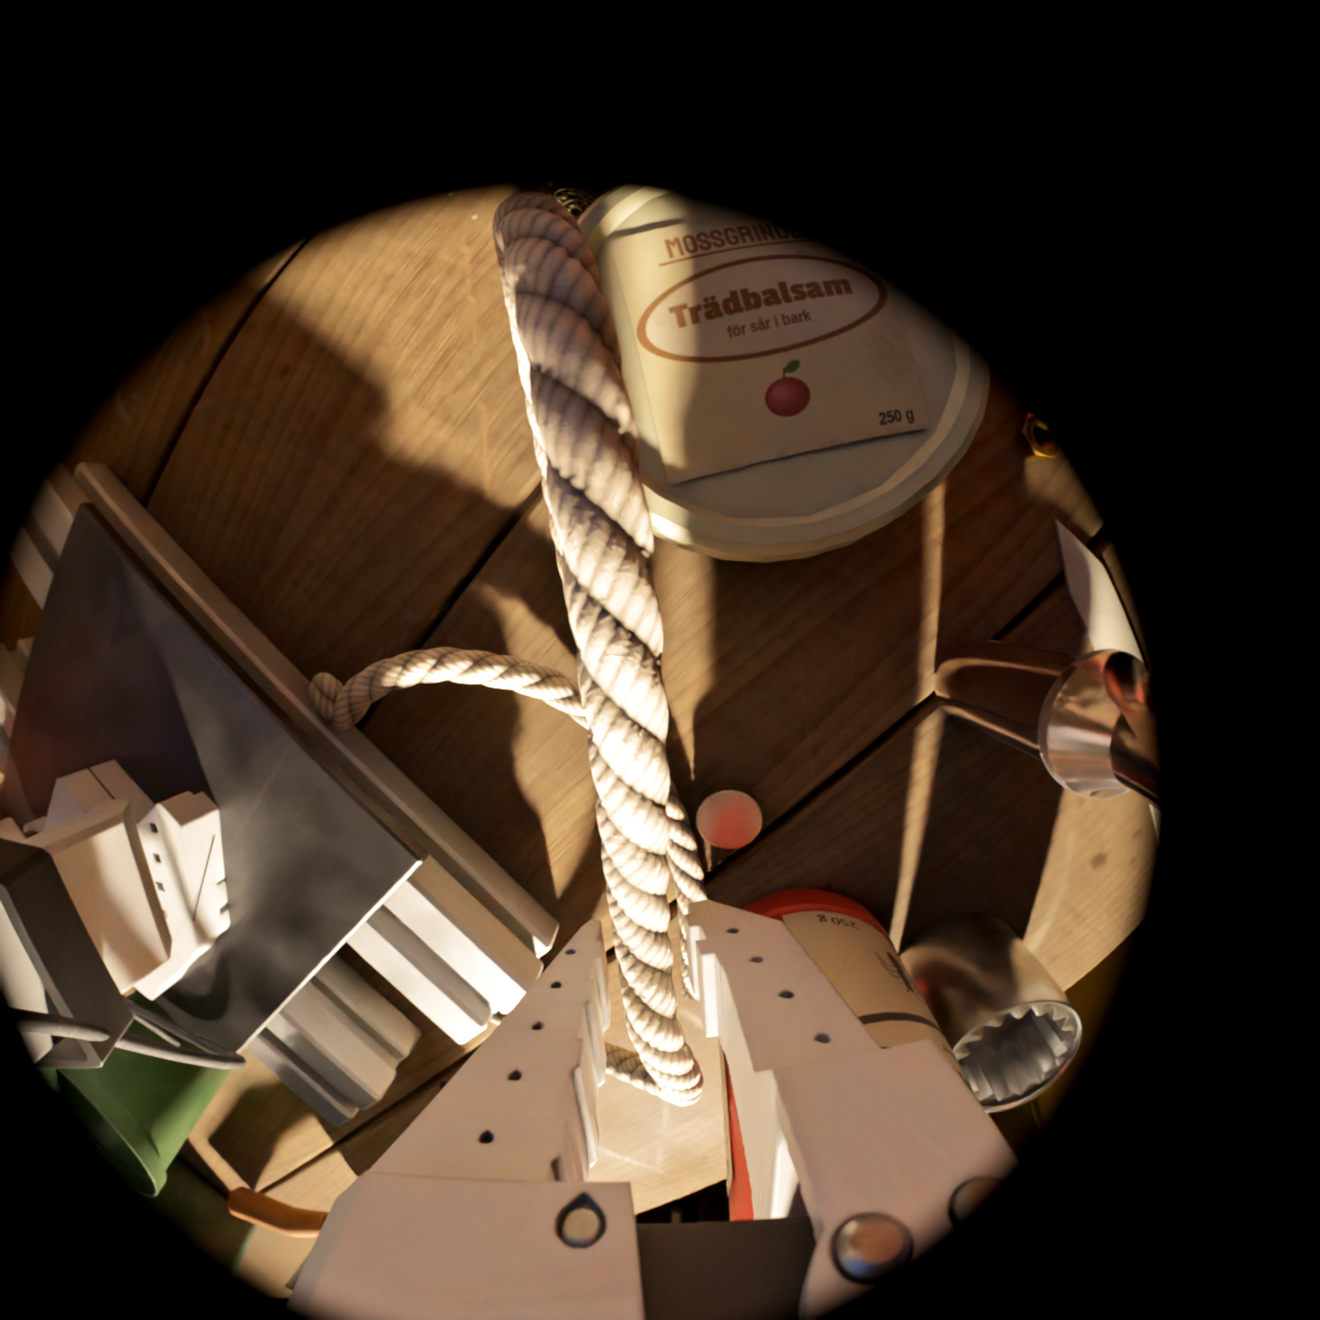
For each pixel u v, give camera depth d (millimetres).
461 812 192
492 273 134
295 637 184
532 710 174
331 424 158
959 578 134
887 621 142
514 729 177
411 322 143
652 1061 98
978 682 119
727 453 87
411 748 188
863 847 163
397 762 191
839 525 85
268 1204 295
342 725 168
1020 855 152
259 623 186
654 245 78
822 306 76
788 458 86
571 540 52
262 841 157
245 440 165
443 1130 59
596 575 53
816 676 151
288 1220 273
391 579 170
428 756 188
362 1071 197
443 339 143
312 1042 192
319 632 182
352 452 159
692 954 98
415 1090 257
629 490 50
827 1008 68
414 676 156
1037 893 154
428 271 136
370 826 145
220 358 160
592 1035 82
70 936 101
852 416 81
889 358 76
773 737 159
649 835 70
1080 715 82
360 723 195
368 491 162
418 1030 229
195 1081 237
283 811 151
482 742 181
